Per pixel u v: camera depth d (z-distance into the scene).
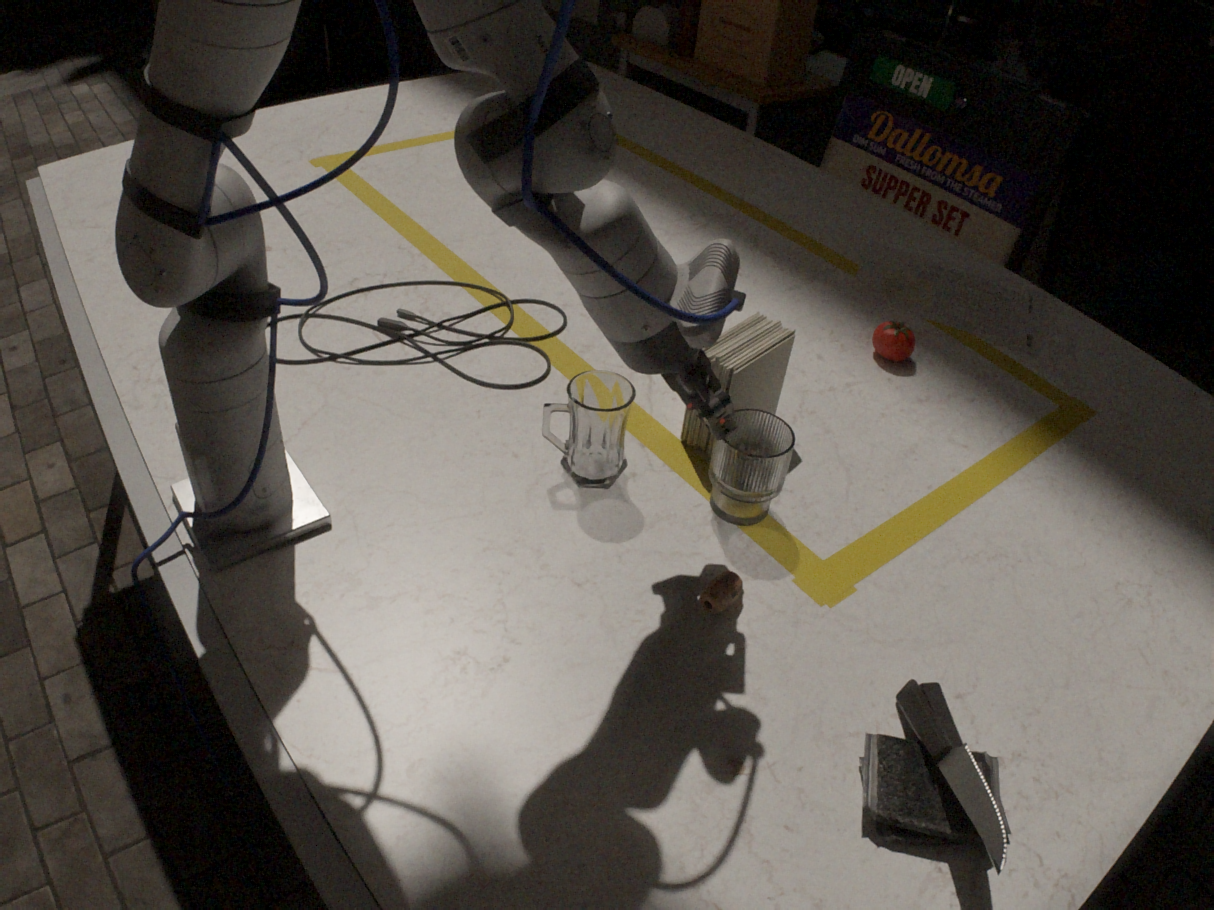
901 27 2.737
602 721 0.692
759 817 0.636
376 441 0.927
